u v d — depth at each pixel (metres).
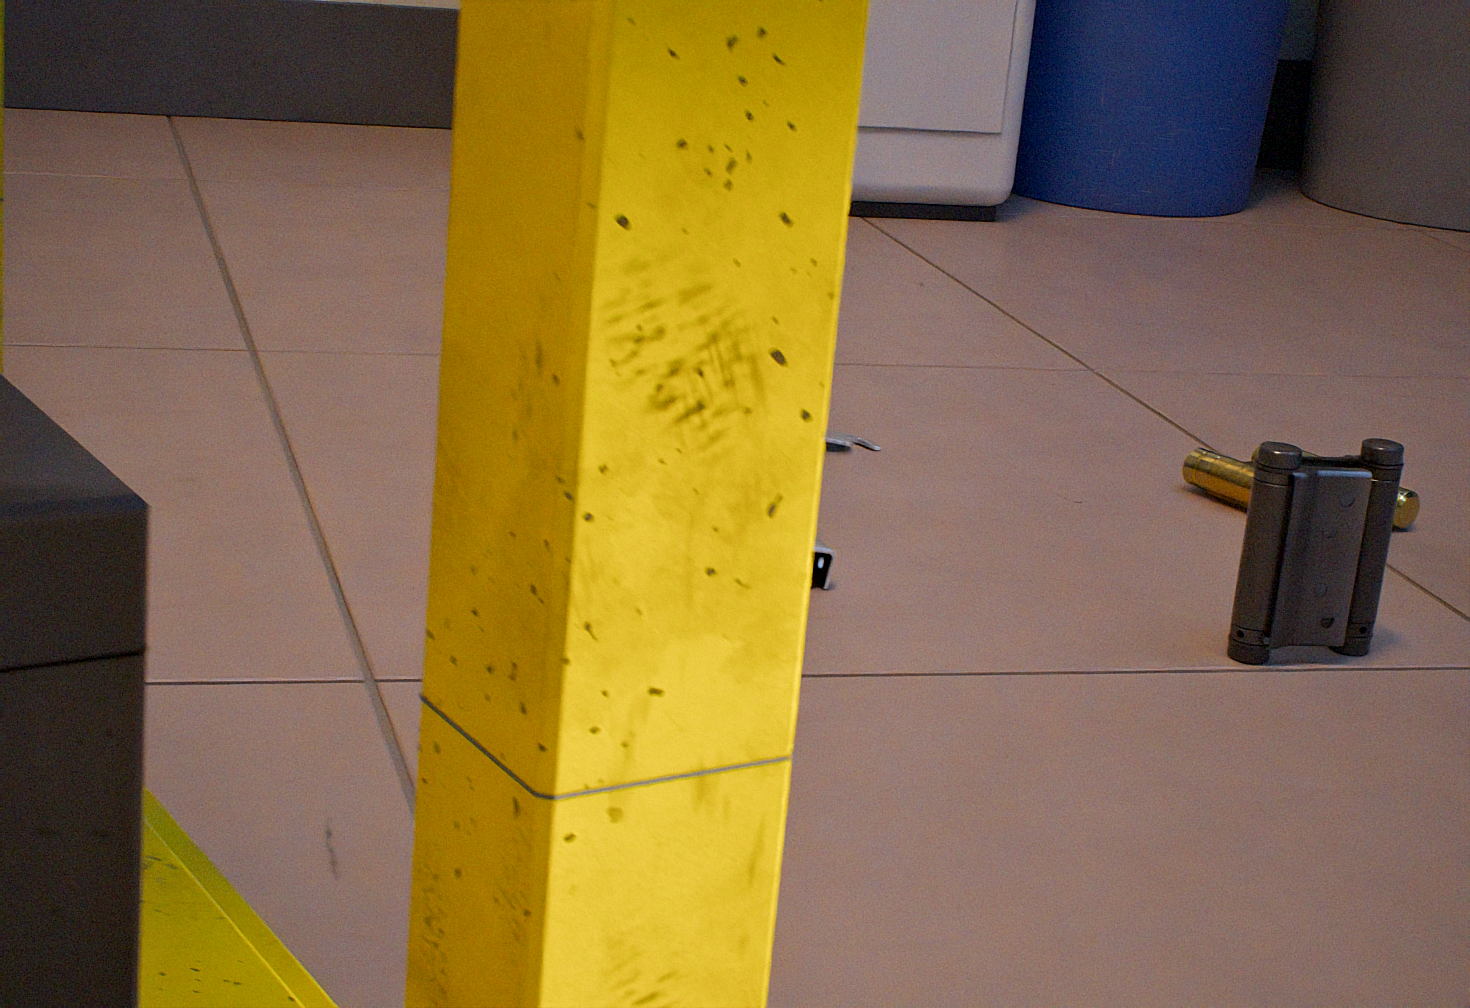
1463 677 1.068
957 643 1.051
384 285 1.582
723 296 0.283
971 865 0.845
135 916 0.336
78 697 0.322
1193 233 2.015
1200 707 1.006
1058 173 2.077
